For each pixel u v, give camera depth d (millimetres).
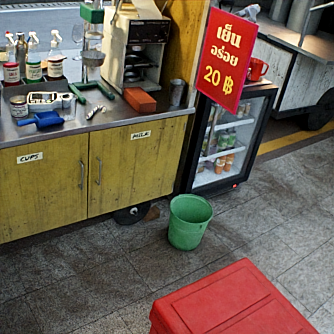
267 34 3067
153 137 1767
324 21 3785
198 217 2188
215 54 1546
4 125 1419
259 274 1367
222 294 1260
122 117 1614
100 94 1781
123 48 1676
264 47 3074
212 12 1497
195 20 1605
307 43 2945
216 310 1200
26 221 1617
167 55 1858
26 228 1641
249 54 1380
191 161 2117
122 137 1656
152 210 2302
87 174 1667
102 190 1782
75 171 1615
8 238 1612
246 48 1385
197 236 2039
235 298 1252
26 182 1495
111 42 1768
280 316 1207
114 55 1769
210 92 1634
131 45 1760
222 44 1494
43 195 1588
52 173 1547
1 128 1397
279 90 3049
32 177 1498
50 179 1560
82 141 1541
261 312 1213
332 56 2720
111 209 1901
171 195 2399
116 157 1707
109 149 1654
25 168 1452
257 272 1375
